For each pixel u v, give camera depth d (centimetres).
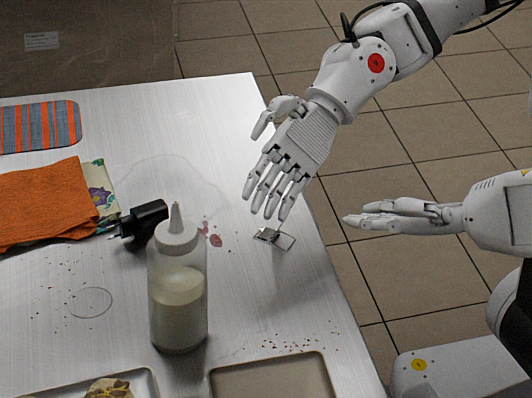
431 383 179.6
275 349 118.9
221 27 376.2
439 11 144.4
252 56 358.0
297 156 131.6
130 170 148.7
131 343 118.2
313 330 122.1
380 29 140.3
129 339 118.7
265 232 136.8
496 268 264.6
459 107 336.5
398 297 252.1
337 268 260.3
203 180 147.7
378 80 136.2
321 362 116.7
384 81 136.7
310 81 345.0
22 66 275.1
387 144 313.5
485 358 185.9
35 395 109.4
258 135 126.6
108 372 114.0
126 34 281.0
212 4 393.0
